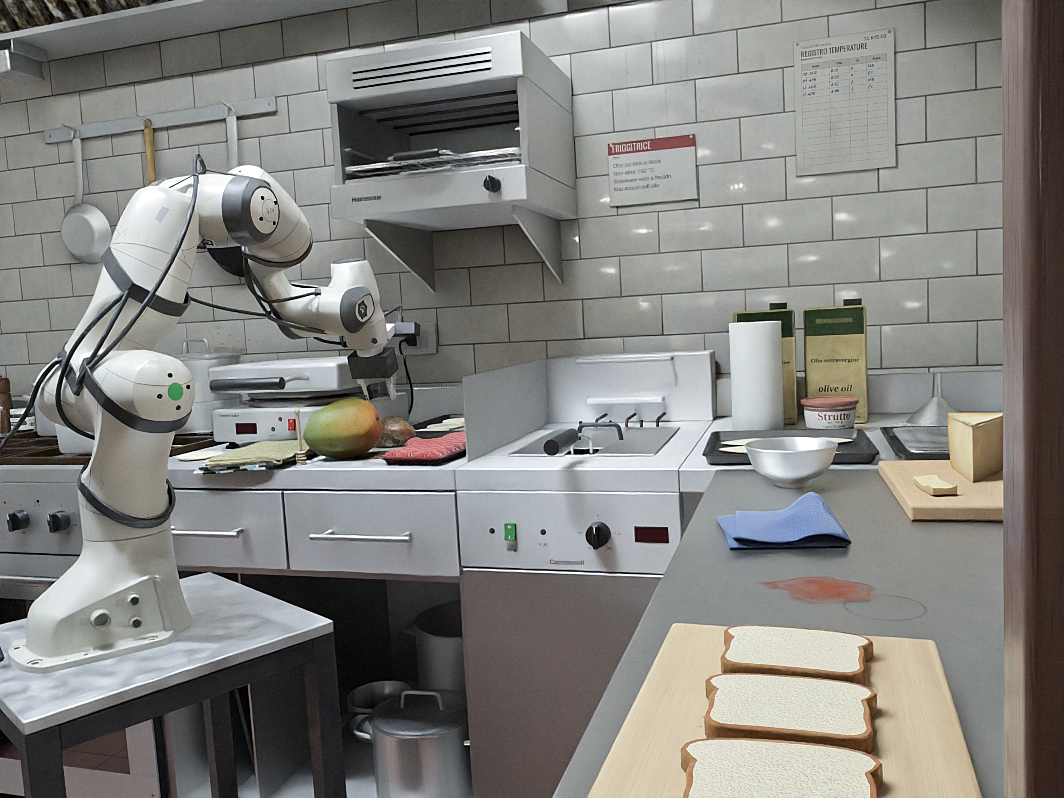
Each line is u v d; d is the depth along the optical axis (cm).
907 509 102.8
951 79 187.6
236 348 248.3
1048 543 22.9
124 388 107.7
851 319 180.0
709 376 198.4
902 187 192.8
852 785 41.5
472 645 156.8
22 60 240.9
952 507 99.5
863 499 113.4
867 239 196.0
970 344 192.2
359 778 190.4
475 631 156.3
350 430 167.1
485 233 222.6
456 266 225.9
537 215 197.1
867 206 195.3
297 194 237.3
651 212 209.8
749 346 170.2
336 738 120.1
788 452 118.6
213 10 223.8
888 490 117.9
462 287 226.1
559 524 149.4
